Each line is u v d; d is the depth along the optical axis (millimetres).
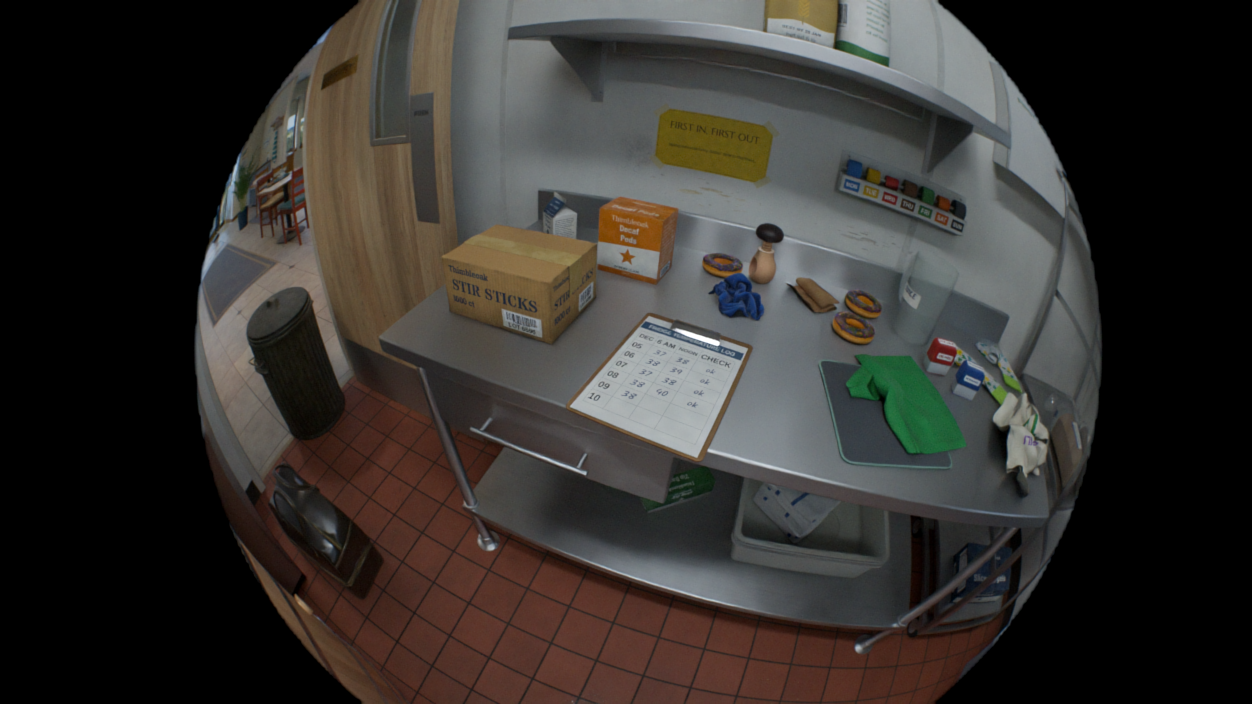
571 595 1229
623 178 1159
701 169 1076
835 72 734
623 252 989
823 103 867
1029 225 771
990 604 888
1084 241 597
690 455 614
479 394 752
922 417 690
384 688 610
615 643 1106
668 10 833
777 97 900
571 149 1151
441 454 1615
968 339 978
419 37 772
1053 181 550
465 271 772
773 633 1146
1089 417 804
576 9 883
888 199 893
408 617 1033
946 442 653
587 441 721
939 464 613
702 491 1285
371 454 1543
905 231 972
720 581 1070
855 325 930
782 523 1153
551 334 783
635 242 963
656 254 960
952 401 757
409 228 1162
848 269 1065
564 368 747
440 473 1540
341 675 386
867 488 580
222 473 537
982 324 981
